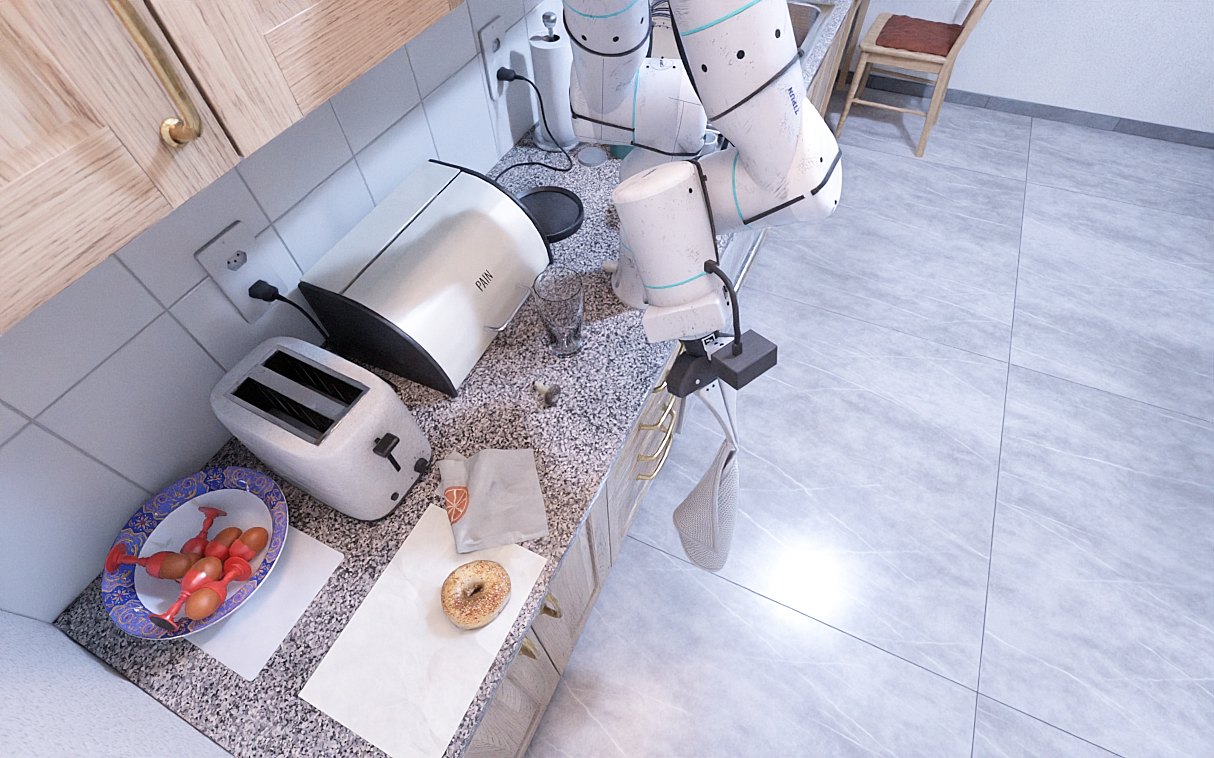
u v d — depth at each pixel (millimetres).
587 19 658
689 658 1562
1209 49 2532
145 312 775
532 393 1000
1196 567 1644
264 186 870
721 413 789
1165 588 1614
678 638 1592
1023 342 2143
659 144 841
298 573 830
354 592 811
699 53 560
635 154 915
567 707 1505
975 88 3026
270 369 819
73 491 769
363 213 1069
